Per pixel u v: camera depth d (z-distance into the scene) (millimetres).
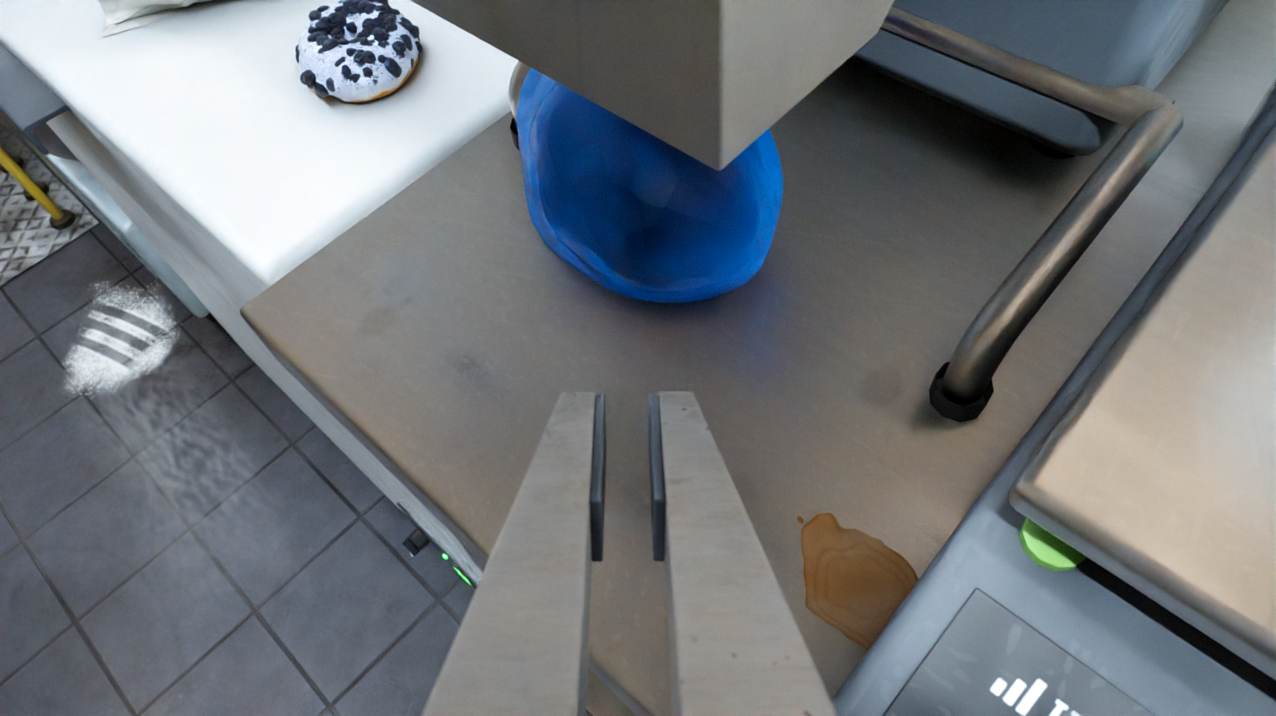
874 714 210
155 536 1301
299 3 583
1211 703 182
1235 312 209
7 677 1195
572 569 119
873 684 212
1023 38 343
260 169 485
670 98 162
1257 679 184
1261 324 206
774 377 336
